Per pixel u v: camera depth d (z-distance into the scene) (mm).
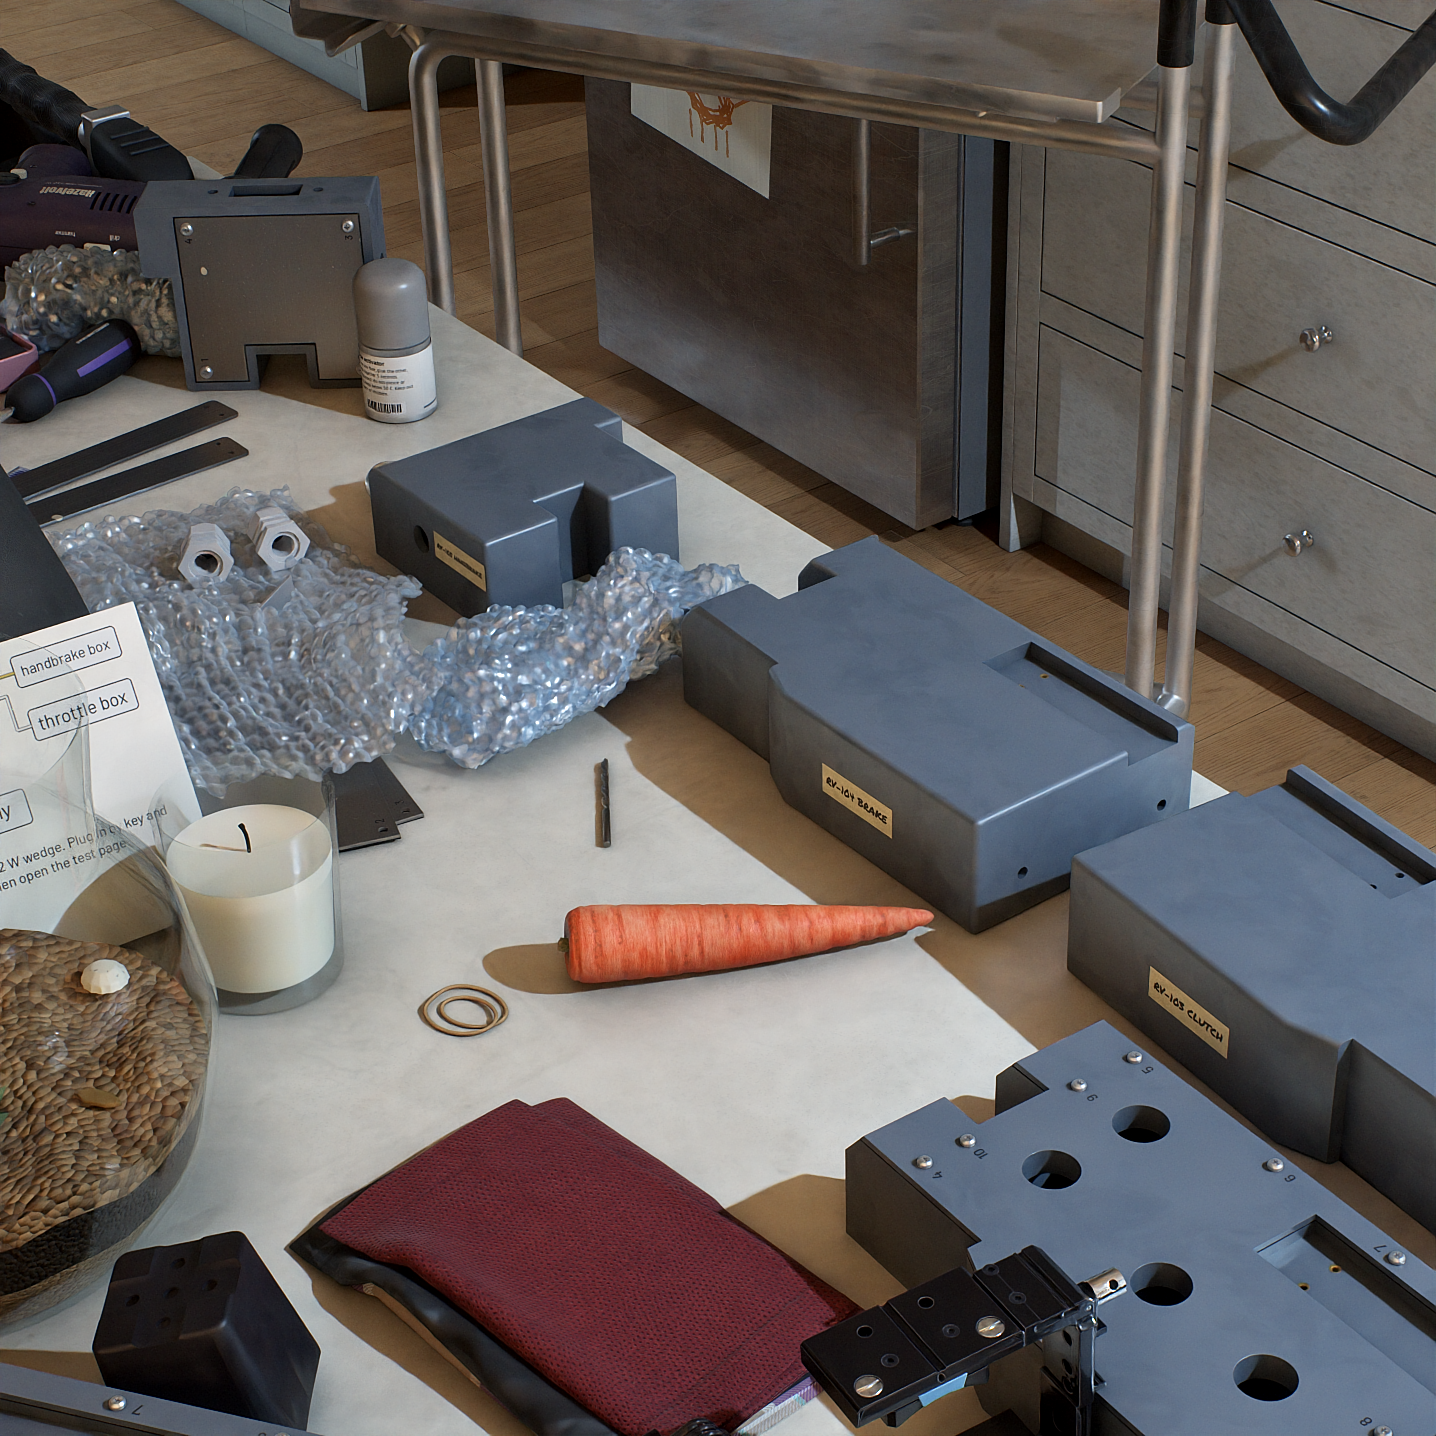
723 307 3658
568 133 4768
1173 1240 1050
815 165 3386
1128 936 1230
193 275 1782
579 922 1266
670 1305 1094
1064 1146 1096
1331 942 1192
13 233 1914
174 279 1784
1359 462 2951
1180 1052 1222
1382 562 2972
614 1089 1224
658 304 3786
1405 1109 1122
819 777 1370
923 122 2394
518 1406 1052
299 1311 1115
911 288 3312
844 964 1294
